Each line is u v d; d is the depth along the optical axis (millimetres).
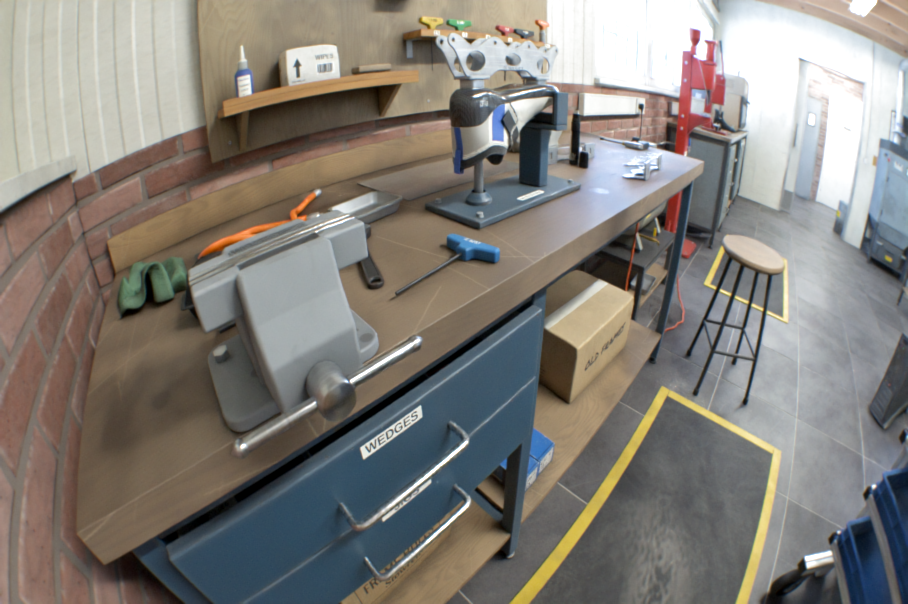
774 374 1549
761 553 842
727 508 1020
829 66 2755
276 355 227
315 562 380
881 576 364
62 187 368
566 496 1181
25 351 186
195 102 611
